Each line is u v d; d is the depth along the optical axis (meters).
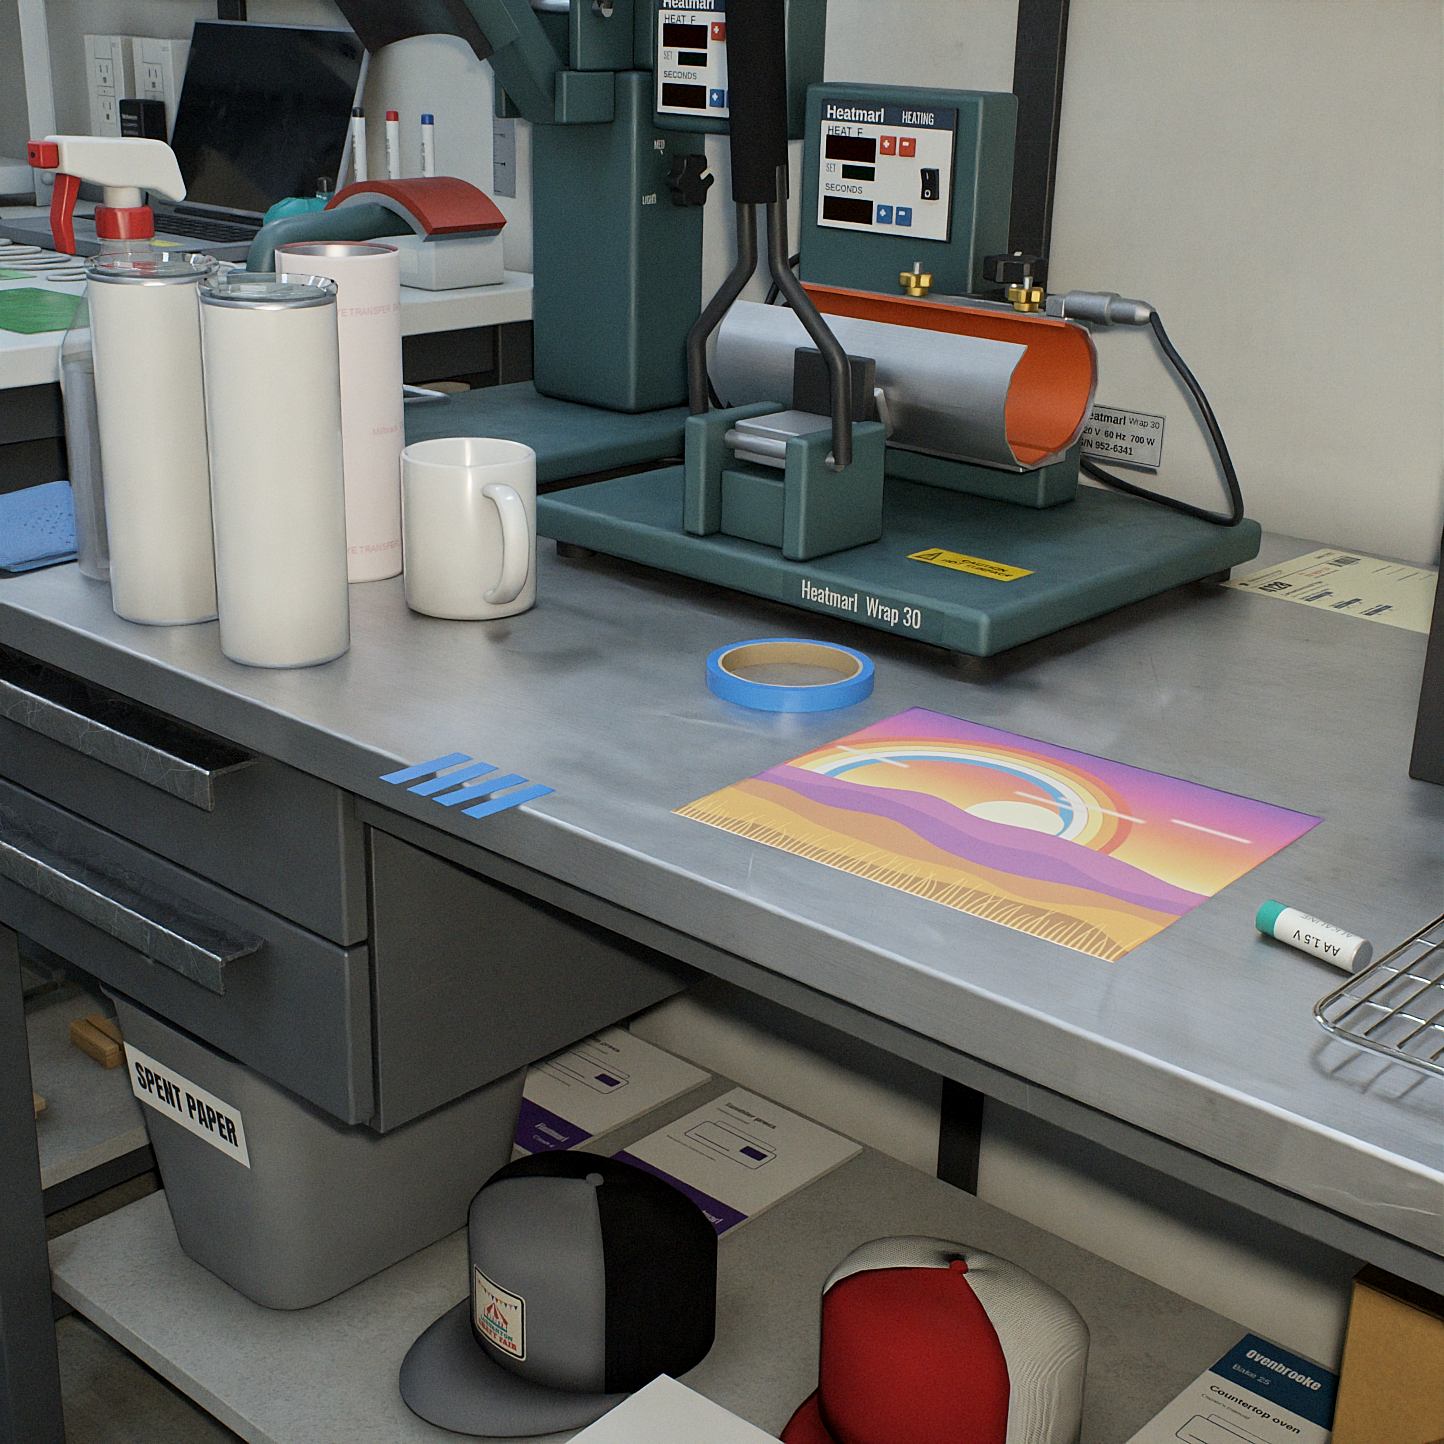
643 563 1.326
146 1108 1.596
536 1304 1.464
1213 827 0.970
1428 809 0.999
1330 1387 1.522
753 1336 1.567
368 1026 1.183
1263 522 1.521
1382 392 1.436
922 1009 0.829
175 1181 1.606
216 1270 1.612
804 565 1.239
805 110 1.496
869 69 1.662
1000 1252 1.679
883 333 1.304
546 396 1.730
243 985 1.238
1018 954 0.838
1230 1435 1.468
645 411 1.681
